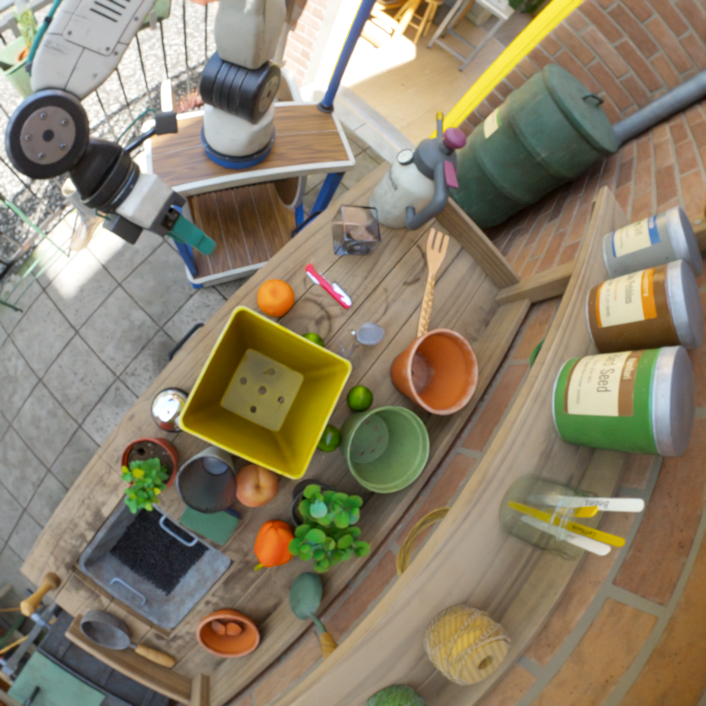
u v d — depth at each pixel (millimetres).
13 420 955
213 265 1253
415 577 218
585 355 320
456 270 761
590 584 217
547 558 258
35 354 1044
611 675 122
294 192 1085
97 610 362
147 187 239
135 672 324
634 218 569
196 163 624
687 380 197
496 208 1138
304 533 441
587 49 682
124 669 312
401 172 555
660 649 108
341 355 631
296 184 1038
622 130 783
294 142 712
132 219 246
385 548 514
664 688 77
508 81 1000
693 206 400
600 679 126
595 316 317
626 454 269
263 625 491
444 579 225
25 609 235
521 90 779
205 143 596
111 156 210
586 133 675
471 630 183
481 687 181
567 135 718
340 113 1753
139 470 354
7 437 926
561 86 654
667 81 557
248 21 324
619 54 615
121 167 223
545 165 842
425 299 703
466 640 175
